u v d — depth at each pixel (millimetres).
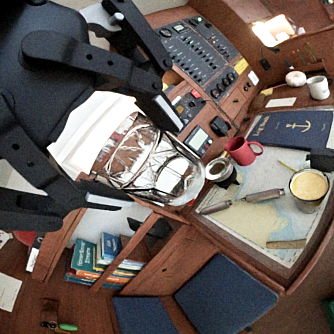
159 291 547
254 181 390
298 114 349
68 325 159
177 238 492
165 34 344
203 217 454
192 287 559
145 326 290
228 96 553
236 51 511
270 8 538
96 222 617
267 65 507
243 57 545
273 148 398
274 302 276
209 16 361
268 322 364
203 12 345
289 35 621
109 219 643
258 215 316
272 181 341
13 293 147
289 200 273
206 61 451
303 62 345
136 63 64
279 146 373
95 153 549
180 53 398
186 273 591
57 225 51
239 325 272
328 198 195
